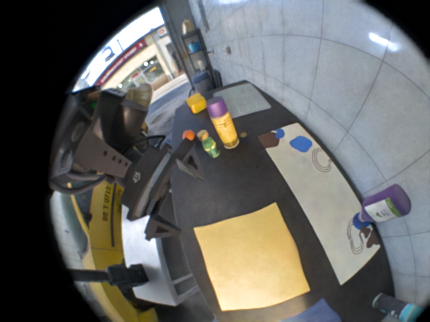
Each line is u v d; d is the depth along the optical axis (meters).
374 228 0.272
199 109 0.607
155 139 2.016
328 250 0.276
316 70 0.253
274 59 0.375
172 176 0.433
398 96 0.088
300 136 0.445
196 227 0.341
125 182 0.085
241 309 0.224
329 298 0.209
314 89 0.319
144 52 2.100
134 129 0.084
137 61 2.295
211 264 0.291
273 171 0.395
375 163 0.239
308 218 0.322
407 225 0.150
